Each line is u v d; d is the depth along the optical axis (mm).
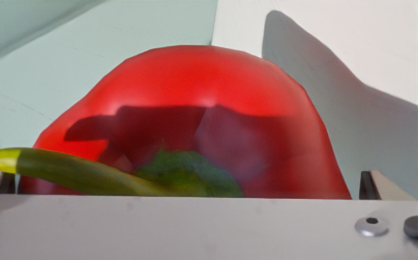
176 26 504
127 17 503
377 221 206
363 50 268
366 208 214
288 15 301
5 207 210
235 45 387
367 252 200
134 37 501
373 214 212
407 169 319
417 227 204
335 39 279
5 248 198
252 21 343
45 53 497
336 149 344
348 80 290
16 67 495
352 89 293
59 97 493
